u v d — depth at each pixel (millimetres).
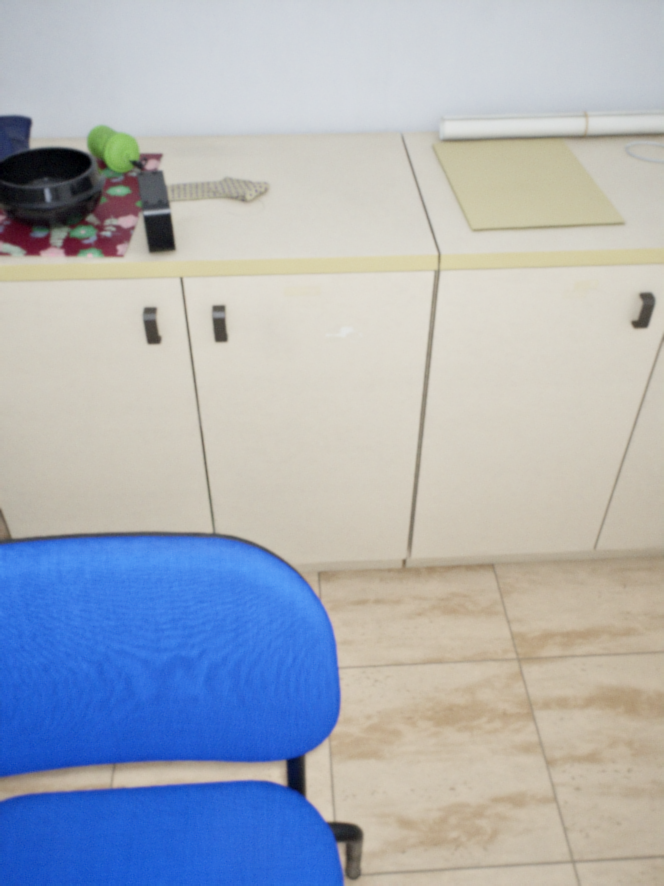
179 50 1420
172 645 745
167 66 1436
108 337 1249
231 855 854
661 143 1489
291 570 721
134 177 1363
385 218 1269
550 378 1355
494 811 1337
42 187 1155
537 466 1487
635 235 1233
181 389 1322
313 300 1228
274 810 890
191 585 711
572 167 1399
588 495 1545
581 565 1718
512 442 1444
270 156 1439
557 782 1373
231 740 813
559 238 1225
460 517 1563
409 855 1285
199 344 1267
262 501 1501
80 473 1428
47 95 1455
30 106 1466
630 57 1476
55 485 1442
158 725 801
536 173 1381
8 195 1167
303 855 855
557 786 1368
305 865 847
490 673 1526
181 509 1501
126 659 753
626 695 1494
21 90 1447
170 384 1314
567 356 1327
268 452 1423
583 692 1498
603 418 1420
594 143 1488
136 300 1210
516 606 1639
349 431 1403
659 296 1263
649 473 1517
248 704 782
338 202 1309
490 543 1618
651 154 1453
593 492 1541
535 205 1293
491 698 1487
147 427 1369
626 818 1331
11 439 1368
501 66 1471
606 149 1469
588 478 1515
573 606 1640
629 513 1585
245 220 1262
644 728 1447
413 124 1529
